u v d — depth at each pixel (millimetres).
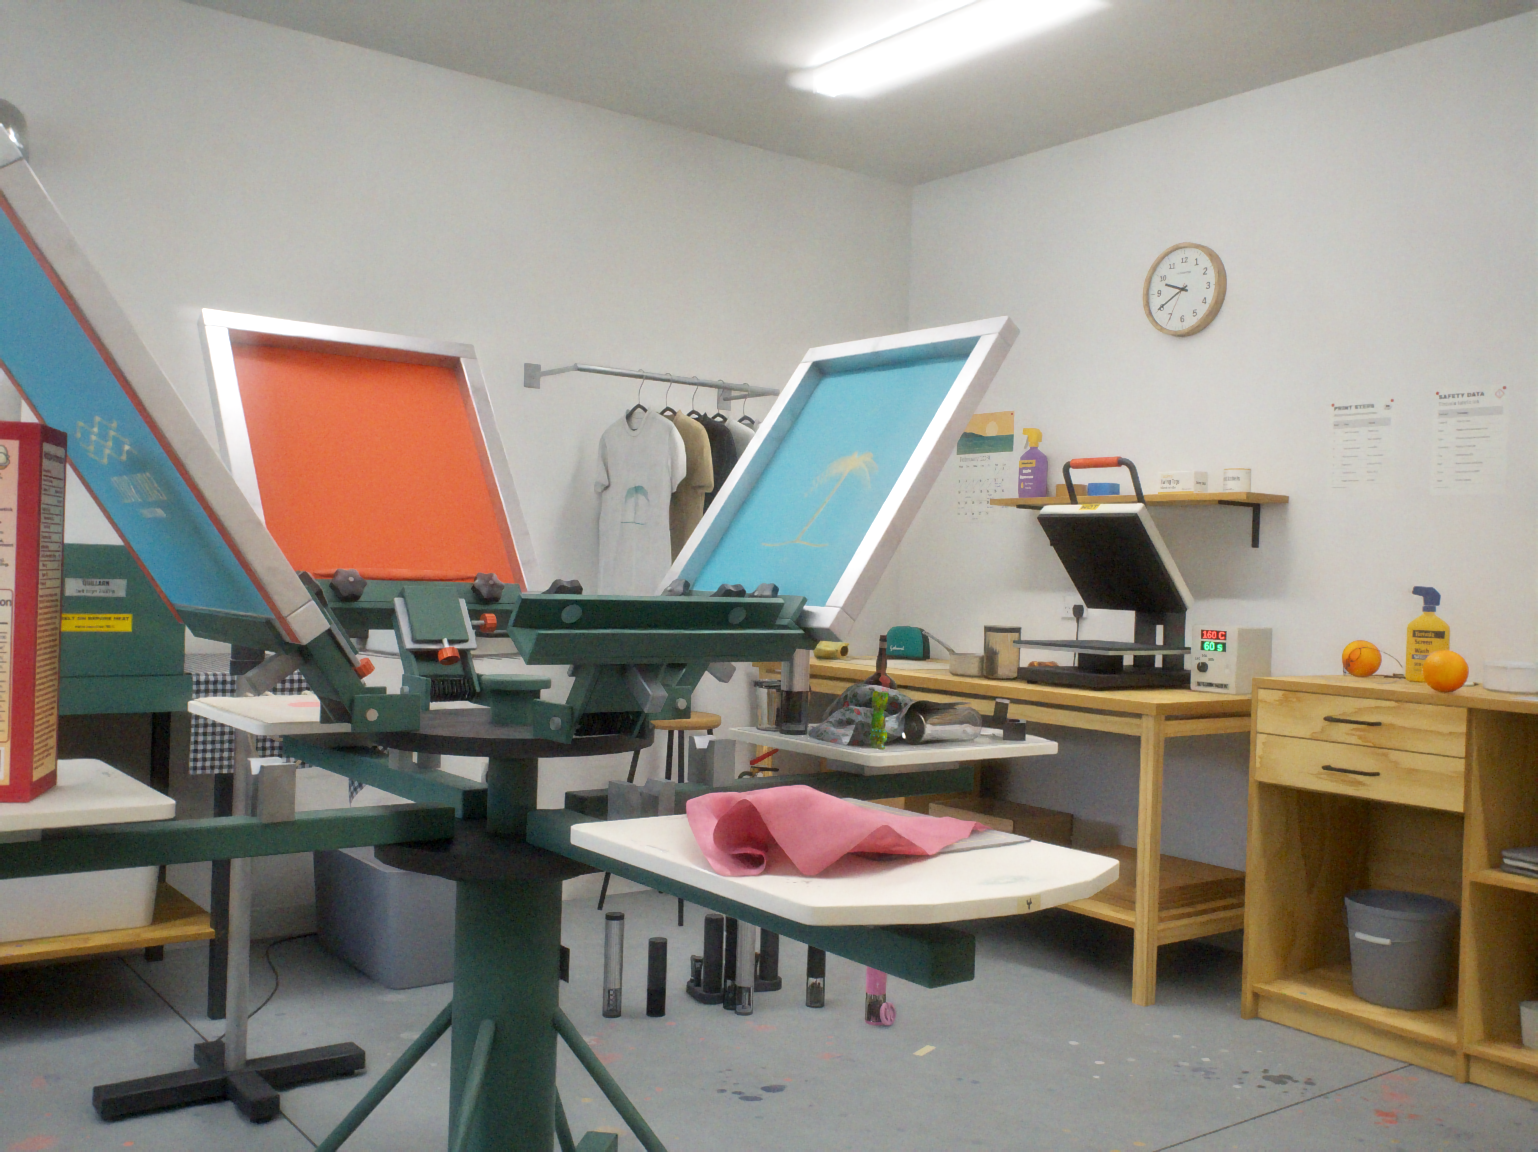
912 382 2431
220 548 1633
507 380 4735
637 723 1885
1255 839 3799
